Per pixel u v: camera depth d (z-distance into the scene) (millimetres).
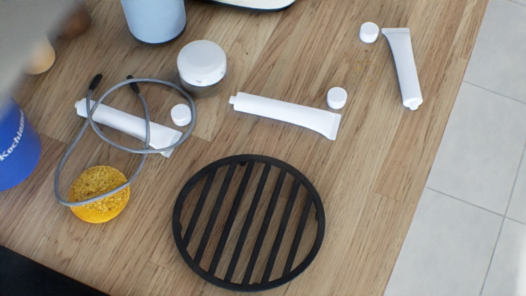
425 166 799
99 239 753
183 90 838
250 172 775
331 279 735
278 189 765
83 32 877
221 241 736
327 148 809
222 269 739
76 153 802
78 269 736
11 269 728
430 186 1766
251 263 725
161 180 787
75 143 799
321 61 867
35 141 779
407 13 905
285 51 873
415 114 832
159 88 845
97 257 743
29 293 716
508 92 1904
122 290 726
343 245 753
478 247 1688
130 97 839
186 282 732
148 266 739
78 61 863
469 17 904
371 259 746
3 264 731
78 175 789
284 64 864
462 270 1660
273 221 766
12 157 730
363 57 870
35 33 92
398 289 1637
